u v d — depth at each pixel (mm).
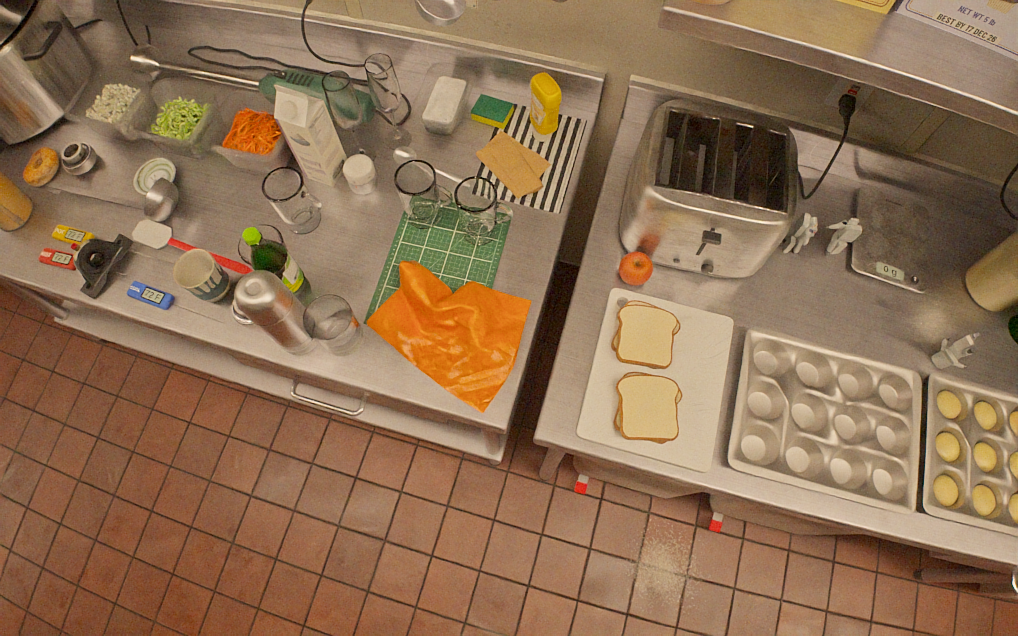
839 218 1169
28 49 1070
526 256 1127
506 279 1109
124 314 1075
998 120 658
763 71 1057
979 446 970
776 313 1089
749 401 1024
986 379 1043
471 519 1811
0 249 1127
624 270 1069
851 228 1042
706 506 1831
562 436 999
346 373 1037
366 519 1806
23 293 1584
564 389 1030
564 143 1223
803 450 992
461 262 1118
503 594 1731
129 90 1194
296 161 1205
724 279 1113
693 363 1037
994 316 1092
